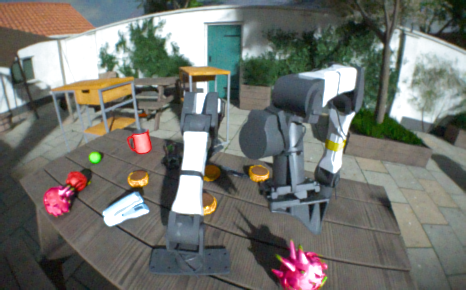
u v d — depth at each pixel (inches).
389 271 14.31
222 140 110.23
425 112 134.40
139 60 193.21
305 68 154.08
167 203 24.50
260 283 15.23
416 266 36.04
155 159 34.37
